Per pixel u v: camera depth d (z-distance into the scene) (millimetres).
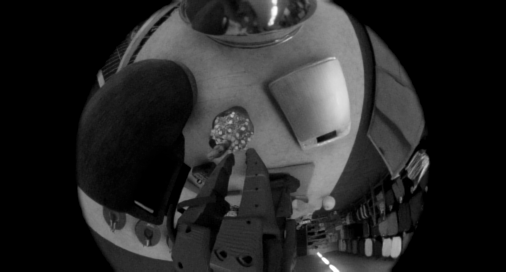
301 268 2800
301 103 113
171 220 51
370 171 1525
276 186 219
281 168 250
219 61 93
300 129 144
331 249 4392
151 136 63
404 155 245
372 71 306
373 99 530
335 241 4623
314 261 3333
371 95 512
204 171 246
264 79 112
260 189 57
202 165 257
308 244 5243
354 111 118
